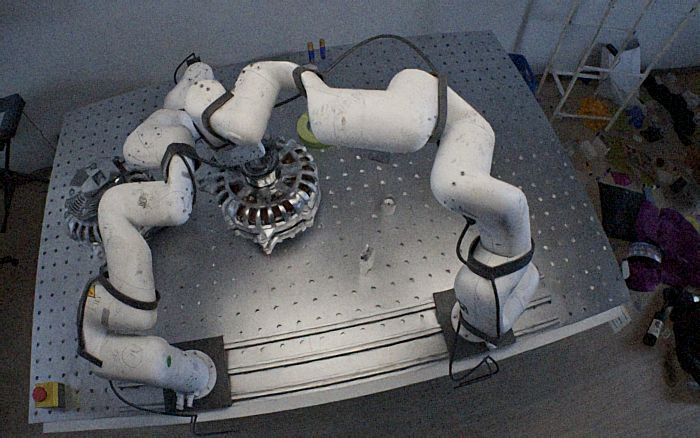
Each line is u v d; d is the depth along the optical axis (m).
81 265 1.108
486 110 1.322
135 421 0.912
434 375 0.960
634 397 1.665
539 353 1.809
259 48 2.007
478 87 1.371
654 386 1.678
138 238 0.671
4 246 2.143
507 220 0.560
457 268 1.079
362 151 1.254
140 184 0.702
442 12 1.998
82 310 0.639
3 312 1.945
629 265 1.917
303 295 1.058
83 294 0.645
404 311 1.012
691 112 2.366
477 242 0.695
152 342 0.688
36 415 0.903
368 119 0.533
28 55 1.600
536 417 1.673
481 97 1.349
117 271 0.644
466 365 0.967
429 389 1.766
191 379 0.831
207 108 0.616
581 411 1.663
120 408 0.908
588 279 1.047
